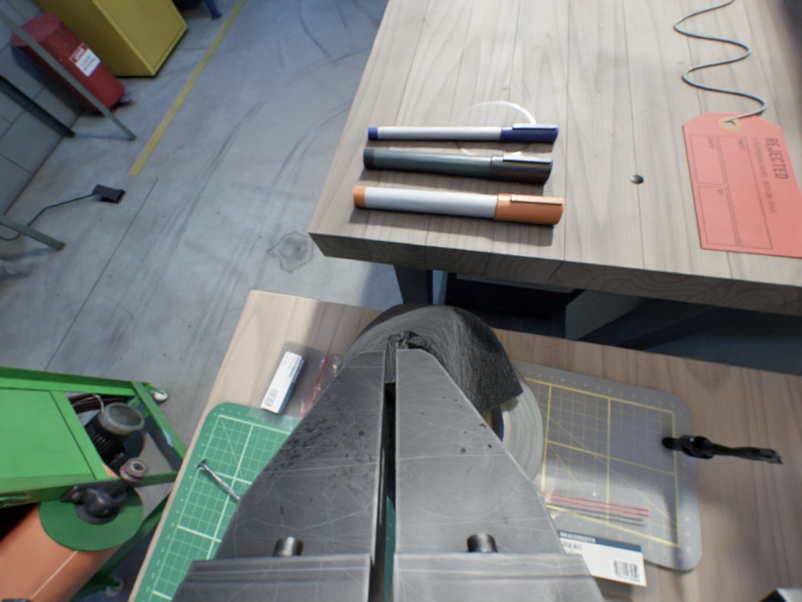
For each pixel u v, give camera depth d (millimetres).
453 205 205
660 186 203
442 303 722
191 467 291
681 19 255
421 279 385
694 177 201
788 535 220
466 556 53
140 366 1333
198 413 1220
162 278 1494
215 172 1717
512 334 299
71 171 1897
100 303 1489
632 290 211
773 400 251
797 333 320
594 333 535
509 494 68
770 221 184
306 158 1660
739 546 222
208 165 1746
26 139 1875
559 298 558
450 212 209
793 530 221
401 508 66
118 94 2015
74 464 776
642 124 223
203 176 1719
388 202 215
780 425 244
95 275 1559
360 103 274
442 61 279
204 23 2339
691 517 228
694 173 202
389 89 275
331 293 1336
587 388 270
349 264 1378
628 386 266
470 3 306
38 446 747
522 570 51
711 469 240
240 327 343
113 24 1857
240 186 1650
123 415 1060
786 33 236
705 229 188
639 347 453
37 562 621
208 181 1698
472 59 275
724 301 199
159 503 1033
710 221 189
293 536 63
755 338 362
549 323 671
